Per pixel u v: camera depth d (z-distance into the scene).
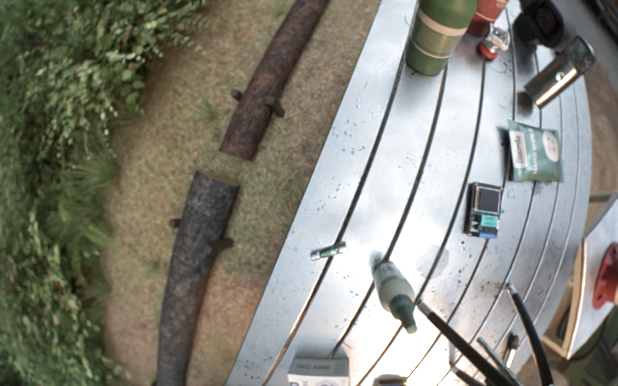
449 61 0.280
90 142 1.152
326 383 0.237
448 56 0.233
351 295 0.288
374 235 0.289
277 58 0.980
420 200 0.279
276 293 0.312
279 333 0.305
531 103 0.237
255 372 0.307
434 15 0.172
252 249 1.106
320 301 0.297
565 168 0.210
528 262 0.222
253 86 0.981
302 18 0.981
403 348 0.260
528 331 0.125
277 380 0.297
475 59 0.269
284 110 1.105
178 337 0.953
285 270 0.312
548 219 0.217
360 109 0.308
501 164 0.251
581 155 0.194
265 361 0.305
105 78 0.749
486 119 0.261
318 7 1.011
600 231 0.172
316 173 0.314
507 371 0.104
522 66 0.242
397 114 0.295
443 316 0.252
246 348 0.314
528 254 0.224
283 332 0.304
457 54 0.277
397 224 0.284
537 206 0.227
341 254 0.297
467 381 0.165
